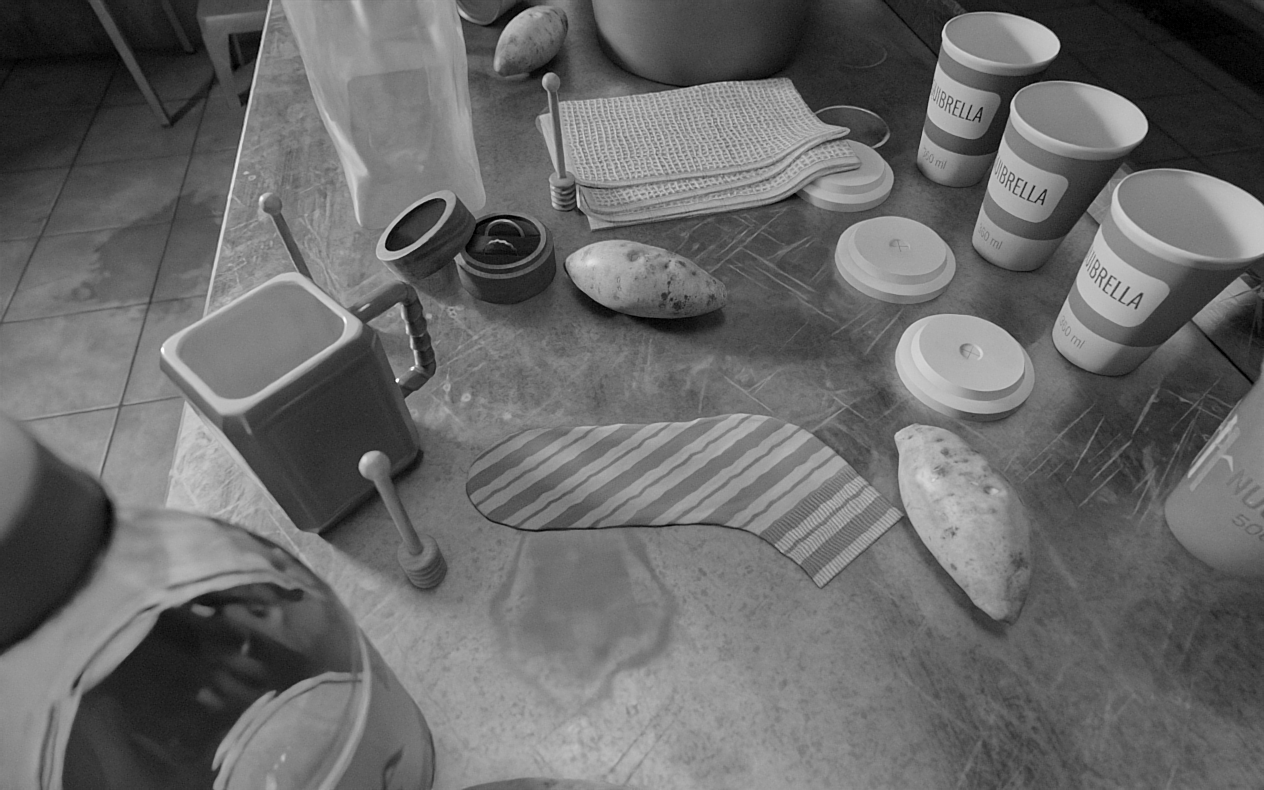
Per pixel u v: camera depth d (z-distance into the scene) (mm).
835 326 508
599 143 627
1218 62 2349
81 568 134
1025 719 348
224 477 428
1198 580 392
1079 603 384
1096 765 336
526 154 634
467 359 486
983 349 472
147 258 1732
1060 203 486
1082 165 459
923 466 390
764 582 390
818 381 477
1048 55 542
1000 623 377
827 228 574
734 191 594
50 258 1729
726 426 450
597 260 483
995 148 579
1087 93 497
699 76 690
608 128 642
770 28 667
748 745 339
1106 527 412
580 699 352
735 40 662
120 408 1456
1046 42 545
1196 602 385
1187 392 473
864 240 538
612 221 567
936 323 485
